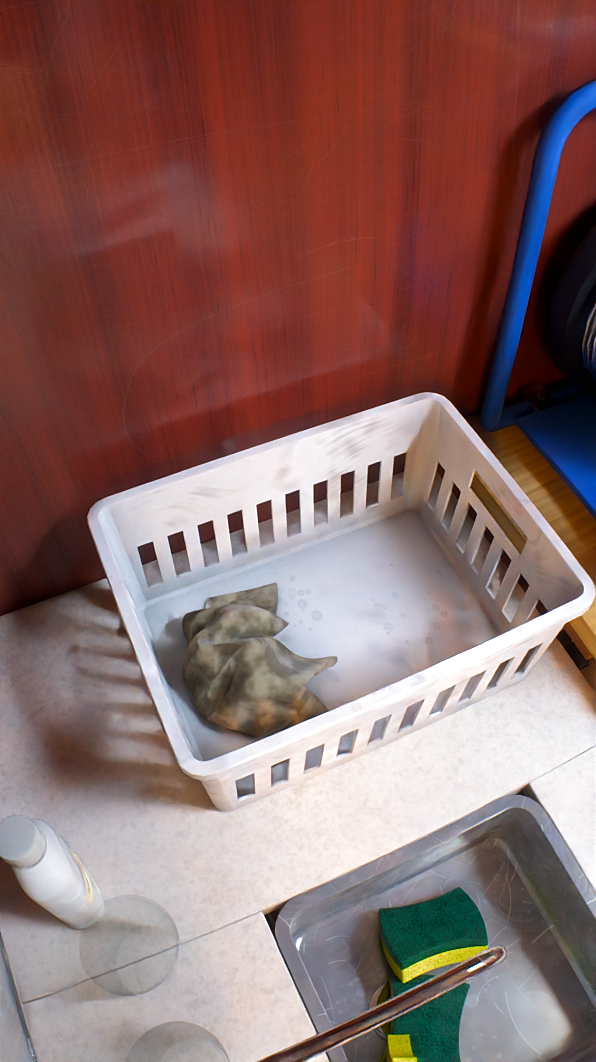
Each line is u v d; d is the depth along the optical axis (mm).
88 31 421
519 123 599
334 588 792
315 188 574
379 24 490
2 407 602
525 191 658
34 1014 546
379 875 622
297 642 754
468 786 663
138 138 487
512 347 749
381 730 696
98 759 685
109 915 598
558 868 625
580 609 599
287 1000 556
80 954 577
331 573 803
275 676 669
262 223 579
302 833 642
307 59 491
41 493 688
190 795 664
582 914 604
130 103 466
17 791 665
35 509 699
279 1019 546
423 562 809
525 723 699
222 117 500
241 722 682
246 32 460
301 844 636
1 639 763
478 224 666
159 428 693
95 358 607
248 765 538
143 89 463
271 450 711
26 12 397
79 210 508
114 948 581
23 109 440
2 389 589
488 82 558
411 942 619
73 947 581
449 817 647
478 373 823
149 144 494
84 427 654
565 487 802
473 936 613
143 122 480
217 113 496
